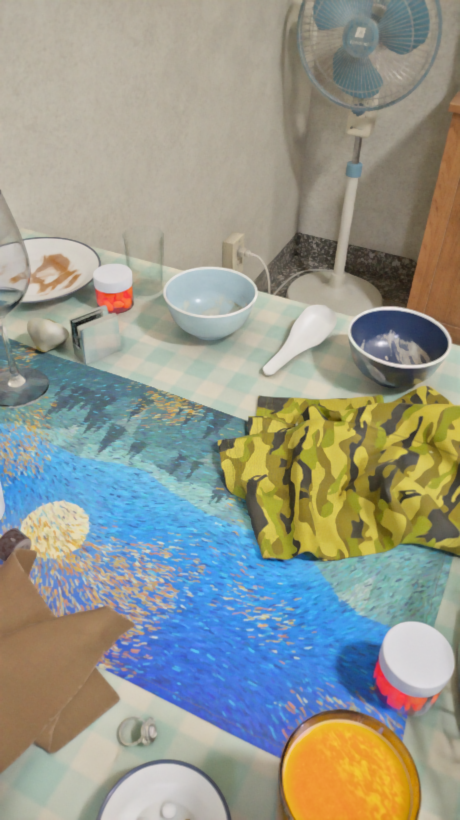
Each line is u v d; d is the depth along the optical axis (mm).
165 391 726
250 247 2041
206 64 1435
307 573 551
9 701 452
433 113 1976
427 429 645
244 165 1799
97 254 916
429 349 748
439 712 464
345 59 1635
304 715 461
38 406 704
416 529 570
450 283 1864
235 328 771
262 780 429
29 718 445
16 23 911
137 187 1337
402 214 2215
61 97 1045
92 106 1124
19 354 773
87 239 1235
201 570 551
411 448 647
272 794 422
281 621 516
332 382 744
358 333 755
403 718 460
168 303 759
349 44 1605
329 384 742
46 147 1051
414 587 542
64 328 765
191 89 1410
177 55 1317
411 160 2092
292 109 1999
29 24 934
